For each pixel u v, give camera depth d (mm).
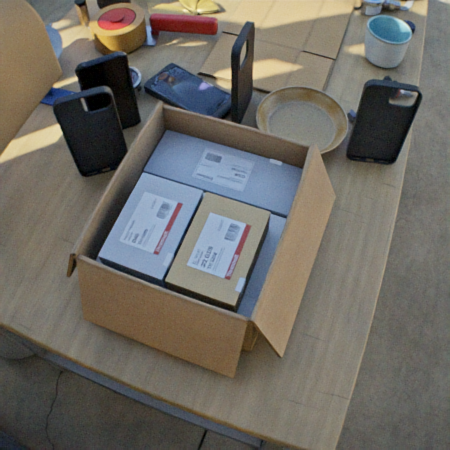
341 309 612
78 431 1269
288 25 881
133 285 504
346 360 579
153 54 852
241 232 535
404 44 773
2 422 1271
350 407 1302
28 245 661
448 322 1417
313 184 578
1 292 625
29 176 721
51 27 755
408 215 1608
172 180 616
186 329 518
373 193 698
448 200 1638
